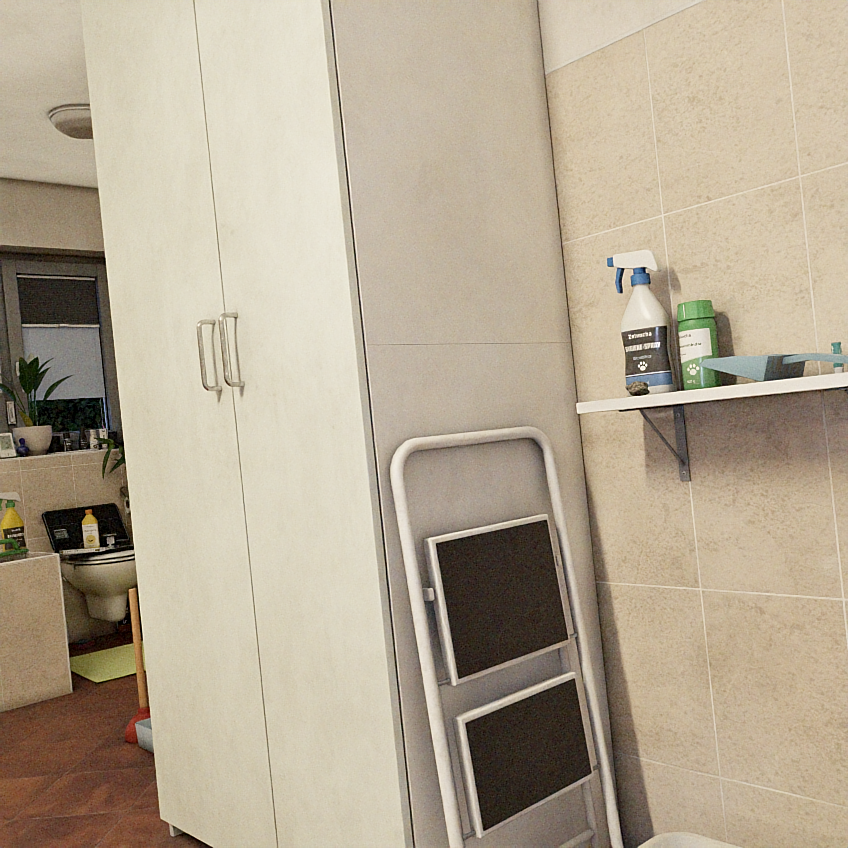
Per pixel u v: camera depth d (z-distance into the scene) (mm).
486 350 1638
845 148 1394
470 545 1520
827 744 1481
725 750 1619
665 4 1603
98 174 2097
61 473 4571
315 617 1573
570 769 1588
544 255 1768
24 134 4106
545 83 1811
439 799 1487
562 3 1767
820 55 1412
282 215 1561
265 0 1553
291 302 1560
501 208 1693
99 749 2796
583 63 1740
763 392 1309
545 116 1801
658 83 1624
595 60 1720
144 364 1992
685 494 1642
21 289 4871
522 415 1691
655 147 1638
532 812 1633
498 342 1661
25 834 2201
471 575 1510
